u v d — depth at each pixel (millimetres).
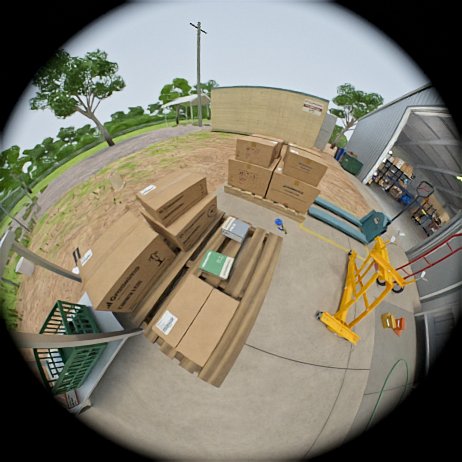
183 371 389
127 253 450
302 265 923
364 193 2389
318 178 873
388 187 4068
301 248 1039
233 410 222
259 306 597
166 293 712
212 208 900
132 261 430
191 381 350
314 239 1117
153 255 554
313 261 948
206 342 353
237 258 951
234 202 1412
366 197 2214
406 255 925
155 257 574
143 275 519
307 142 4043
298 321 626
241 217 1255
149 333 431
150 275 575
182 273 834
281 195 1194
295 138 4205
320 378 307
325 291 757
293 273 876
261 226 1191
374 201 2188
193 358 300
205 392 307
